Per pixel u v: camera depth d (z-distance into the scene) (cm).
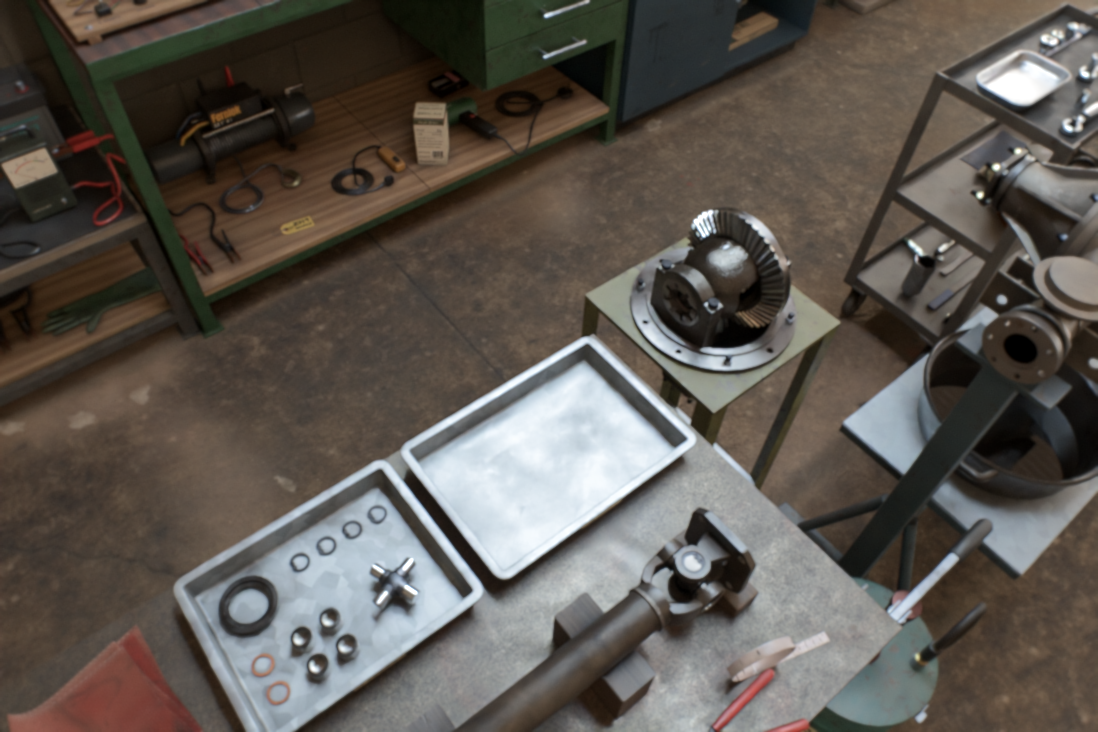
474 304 244.1
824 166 291.9
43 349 213.5
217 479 203.9
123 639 93.9
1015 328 116.2
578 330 238.8
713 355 123.8
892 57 341.3
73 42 166.3
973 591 190.8
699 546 91.1
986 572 194.0
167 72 241.5
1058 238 127.7
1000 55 192.7
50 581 185.4
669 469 111.2
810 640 96.6
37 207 192.2
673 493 108.9
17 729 84.5
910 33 354.9
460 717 90.1
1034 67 186.8
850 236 268.5
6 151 181.5
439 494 103.2
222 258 230.9
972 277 236.1
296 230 239.0
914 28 357.9
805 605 99.5
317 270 251.2
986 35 356.8
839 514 178.7
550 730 89.5
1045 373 115.7
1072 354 124.4
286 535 101.6
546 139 273.2
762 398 225.2
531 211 271.3
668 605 88.5
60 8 169.6
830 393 227.0
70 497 199.2
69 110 224.3
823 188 283.9
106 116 174.9
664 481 110.0
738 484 110.0
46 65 218.2
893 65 337.3
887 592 158.3
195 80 248.8
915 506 154.7
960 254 243.3
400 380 225.3
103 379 222.4
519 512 106.1
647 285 133.0
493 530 104.3
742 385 122.0
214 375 224.5
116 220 196.2
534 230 265.5
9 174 182.7
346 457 209.2
